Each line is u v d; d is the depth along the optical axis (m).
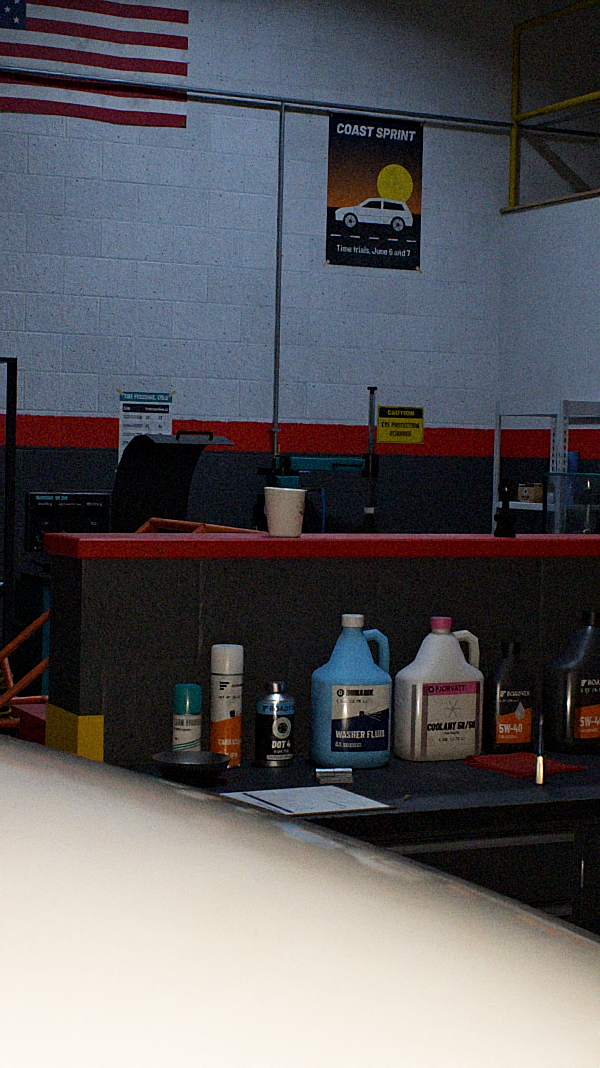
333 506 10.473
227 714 3.669
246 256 10.170
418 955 0.457
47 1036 0.332
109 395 9.872
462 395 10.795
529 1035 0.398
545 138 10.950
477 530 10.883
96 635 3.671
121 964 0.391
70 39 9.682
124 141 9.838
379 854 0.715
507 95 10.825
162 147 9.930
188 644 3.756
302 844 0.632
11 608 8.954
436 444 10.737
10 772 0.655
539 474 10.486
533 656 4.110
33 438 9.705
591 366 10.024
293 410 10.337
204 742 3.782
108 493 9.474
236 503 10.217
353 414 10.498
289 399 10.323
